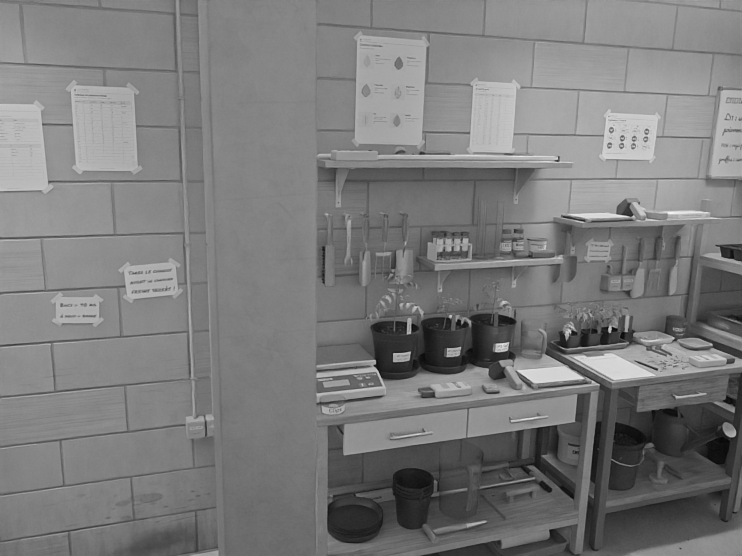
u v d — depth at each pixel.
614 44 2.950
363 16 2.564
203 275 2.581
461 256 2.848
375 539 2.580
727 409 3.198
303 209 0.761
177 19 2.331
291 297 0.780
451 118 2.775
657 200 3.216
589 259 3.159
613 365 2.896
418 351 2.967
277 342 0.786
